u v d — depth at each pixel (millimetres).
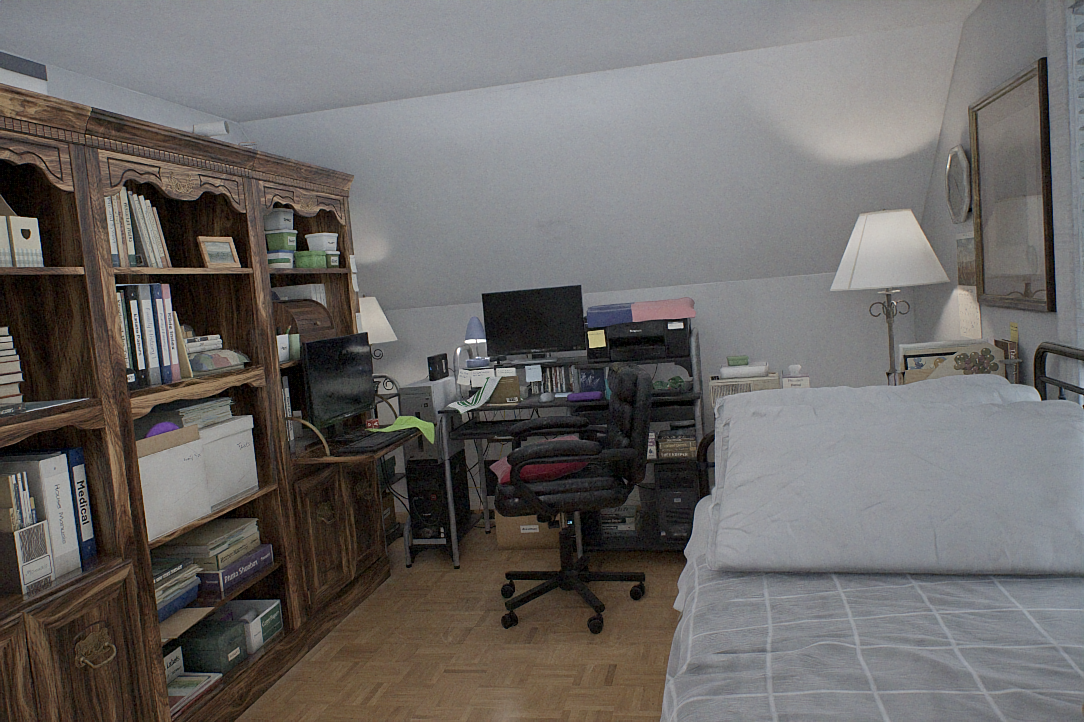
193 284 3074
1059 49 2345
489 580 3754
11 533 1994
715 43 3253
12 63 2077
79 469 2251
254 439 3084
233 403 3088
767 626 1672
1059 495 1793
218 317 3066
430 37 2861
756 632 1650
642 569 3722
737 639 1626
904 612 1681
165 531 2453
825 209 4093
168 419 2719
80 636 2063
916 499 1840
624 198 4122
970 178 3281
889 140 3724
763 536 1916
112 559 2233
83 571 2147
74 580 2087
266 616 2993
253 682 2782
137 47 2696
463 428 4109
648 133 3781
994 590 1755
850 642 1556
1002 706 1311
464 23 2744
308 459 3129
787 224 4195
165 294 2579
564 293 4115
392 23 2681
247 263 3021
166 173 2547
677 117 3697
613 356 3833
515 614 3215
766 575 1945
